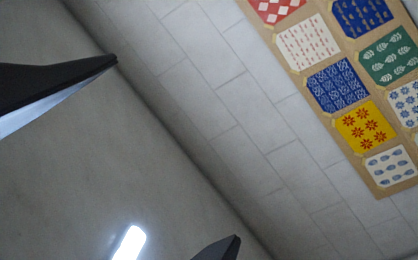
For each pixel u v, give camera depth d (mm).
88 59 142
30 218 2119
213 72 2847
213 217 3080
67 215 2270
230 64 2799
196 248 2842
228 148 3061
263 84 2809
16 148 2213
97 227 2371
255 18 2629
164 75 2930
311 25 2574
